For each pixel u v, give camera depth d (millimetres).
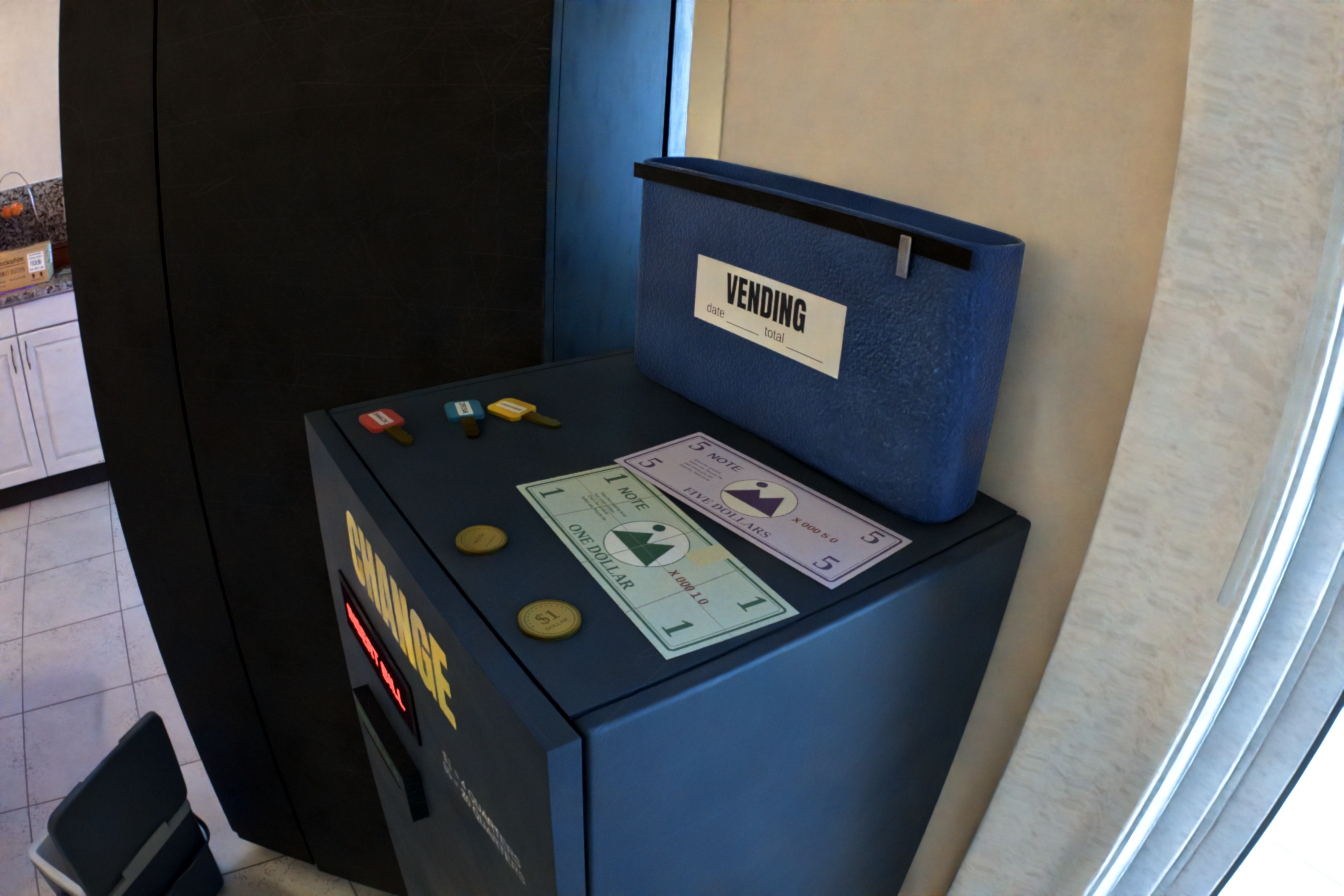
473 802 394
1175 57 322
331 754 1403
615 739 304
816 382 468
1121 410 399
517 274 966
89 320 1092
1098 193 380
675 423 536
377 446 484
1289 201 287
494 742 334
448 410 527
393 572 402
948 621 431
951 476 424
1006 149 418
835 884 505
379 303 1008
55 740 1805
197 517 1214
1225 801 485
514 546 401
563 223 1008
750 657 339
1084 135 377
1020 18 385
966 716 509
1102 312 396
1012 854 493
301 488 1149
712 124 602
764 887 440
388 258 980
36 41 2556
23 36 2502
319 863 1597
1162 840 496
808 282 455
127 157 967
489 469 468
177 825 1380
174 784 1371
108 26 883
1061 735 449
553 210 958
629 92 1253
